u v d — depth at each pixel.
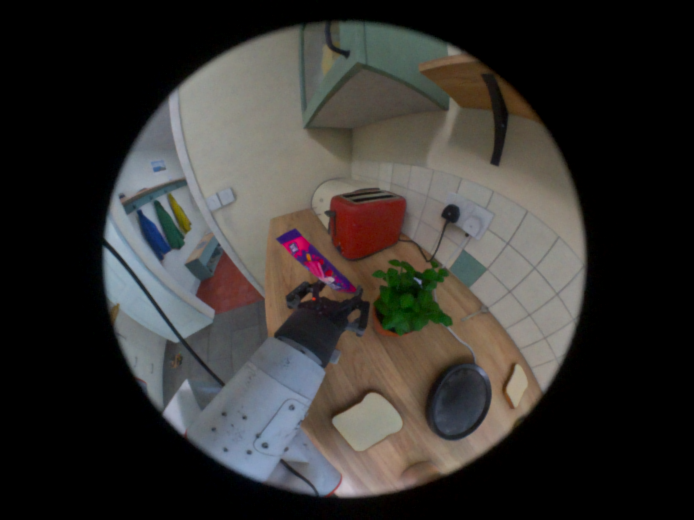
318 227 0.604
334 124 0.432
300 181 0.674
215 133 0.260
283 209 0.744
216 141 0.292
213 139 0.275
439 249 0.395
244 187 0.539
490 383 0.090
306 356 0.093
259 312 1.156
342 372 0.196
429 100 0.130
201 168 0.331
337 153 0.637
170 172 0.650
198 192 0.388
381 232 0.385
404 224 0.525
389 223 0.377
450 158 0.232
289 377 0.071
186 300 0.695
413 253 0.447
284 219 0.706
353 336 0.252
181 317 0.644
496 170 0.135
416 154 0.326
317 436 0.092
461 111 0.115
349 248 0.383
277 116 0.360
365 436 0.089
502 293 0.195
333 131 0.530
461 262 0.321
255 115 0.306
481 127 0.104
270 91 0.238
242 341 0.898
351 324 0.168
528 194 0.084
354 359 0.215
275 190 0.642
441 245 0.382
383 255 0.443
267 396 0.051
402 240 0.500
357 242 0.368
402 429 0.093
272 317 0.282
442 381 0.139
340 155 0.653
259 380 0.059
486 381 0.100
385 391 0.161
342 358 0.217
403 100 0.166
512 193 0.122
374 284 0.355
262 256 0.888
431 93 0.105
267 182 0.589
